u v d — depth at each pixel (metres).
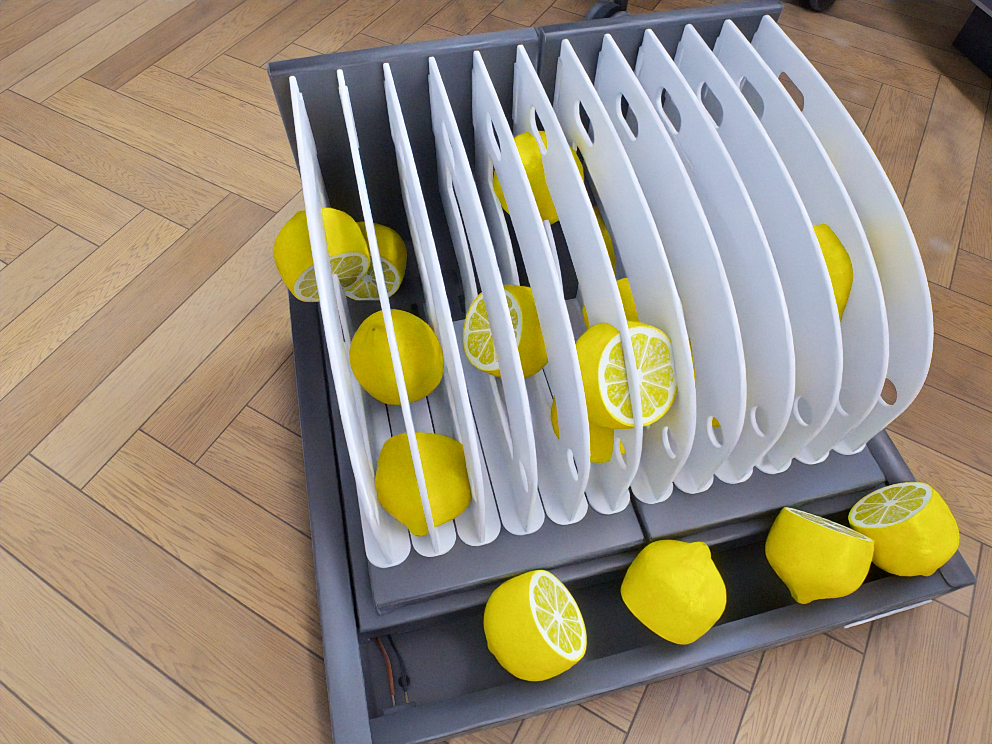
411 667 0.464
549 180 0.415
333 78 0.414
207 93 0.835
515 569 0.409
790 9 0.958
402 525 0.421
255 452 0.561
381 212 0.523
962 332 0.636
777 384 0.367
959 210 0.730
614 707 0.456
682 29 0.445
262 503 0.536
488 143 0.432
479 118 0.446
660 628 0.386
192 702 0.455
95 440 0.565
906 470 0.470
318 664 0.470
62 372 0.603
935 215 0.725
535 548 0.416
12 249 0.687
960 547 0.519
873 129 0.807
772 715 0.453
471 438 0.328
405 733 0.379
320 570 0.429
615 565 0.434
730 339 0.350
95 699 0.455
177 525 0.525
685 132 0.412
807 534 0.397
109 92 0.836
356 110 0.438
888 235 0.379
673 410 0.371
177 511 0.531
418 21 0.928
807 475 0.444
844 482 0.442
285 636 0.480
